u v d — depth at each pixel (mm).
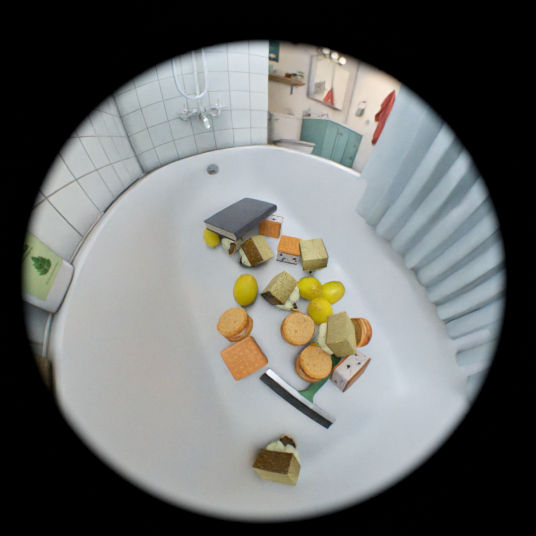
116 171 175
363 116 704
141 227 252
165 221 407
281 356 292
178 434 92
